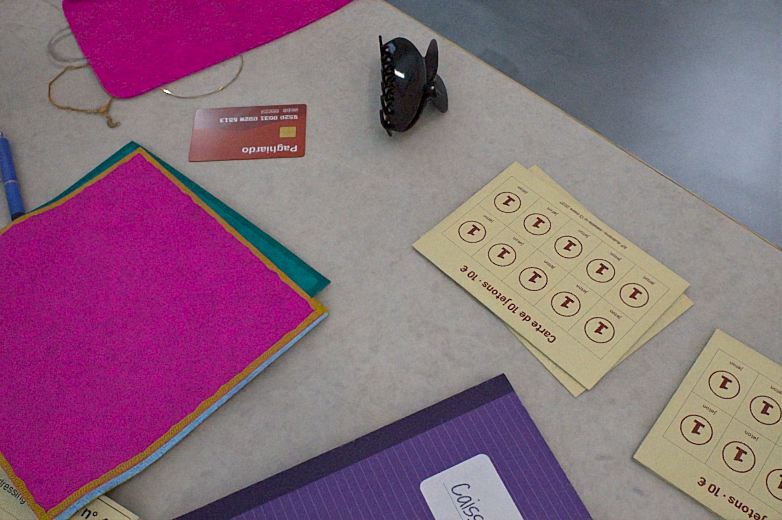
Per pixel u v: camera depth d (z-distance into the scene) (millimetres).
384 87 571
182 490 439
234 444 454
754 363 471
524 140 582
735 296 502
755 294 502
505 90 612
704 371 469
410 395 469
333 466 439
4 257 513
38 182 571
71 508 412
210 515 425
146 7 679
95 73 630
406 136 587
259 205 553
